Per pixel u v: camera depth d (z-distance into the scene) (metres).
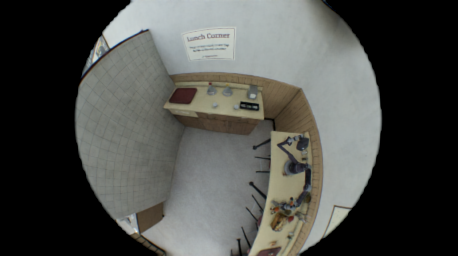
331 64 0.337
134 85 0.540
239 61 0.854
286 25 0.347
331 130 0.433
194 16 0.378
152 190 0.721
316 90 0.649
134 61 0.425
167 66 0.935
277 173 0.659
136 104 0.625
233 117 1.088
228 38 0.611
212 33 0.566
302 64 0.642
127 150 0.493
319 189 0.333
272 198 0.532
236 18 0.410
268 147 1.659
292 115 1.175
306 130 0.818
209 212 0.997
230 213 0.997
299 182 0.570
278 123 1.648
